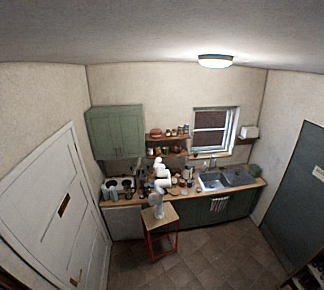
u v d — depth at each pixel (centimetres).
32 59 68.4
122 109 174.7
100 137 180.3
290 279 141.2
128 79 184.1
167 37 53.2
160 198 155.1
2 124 56.9
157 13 29.2
